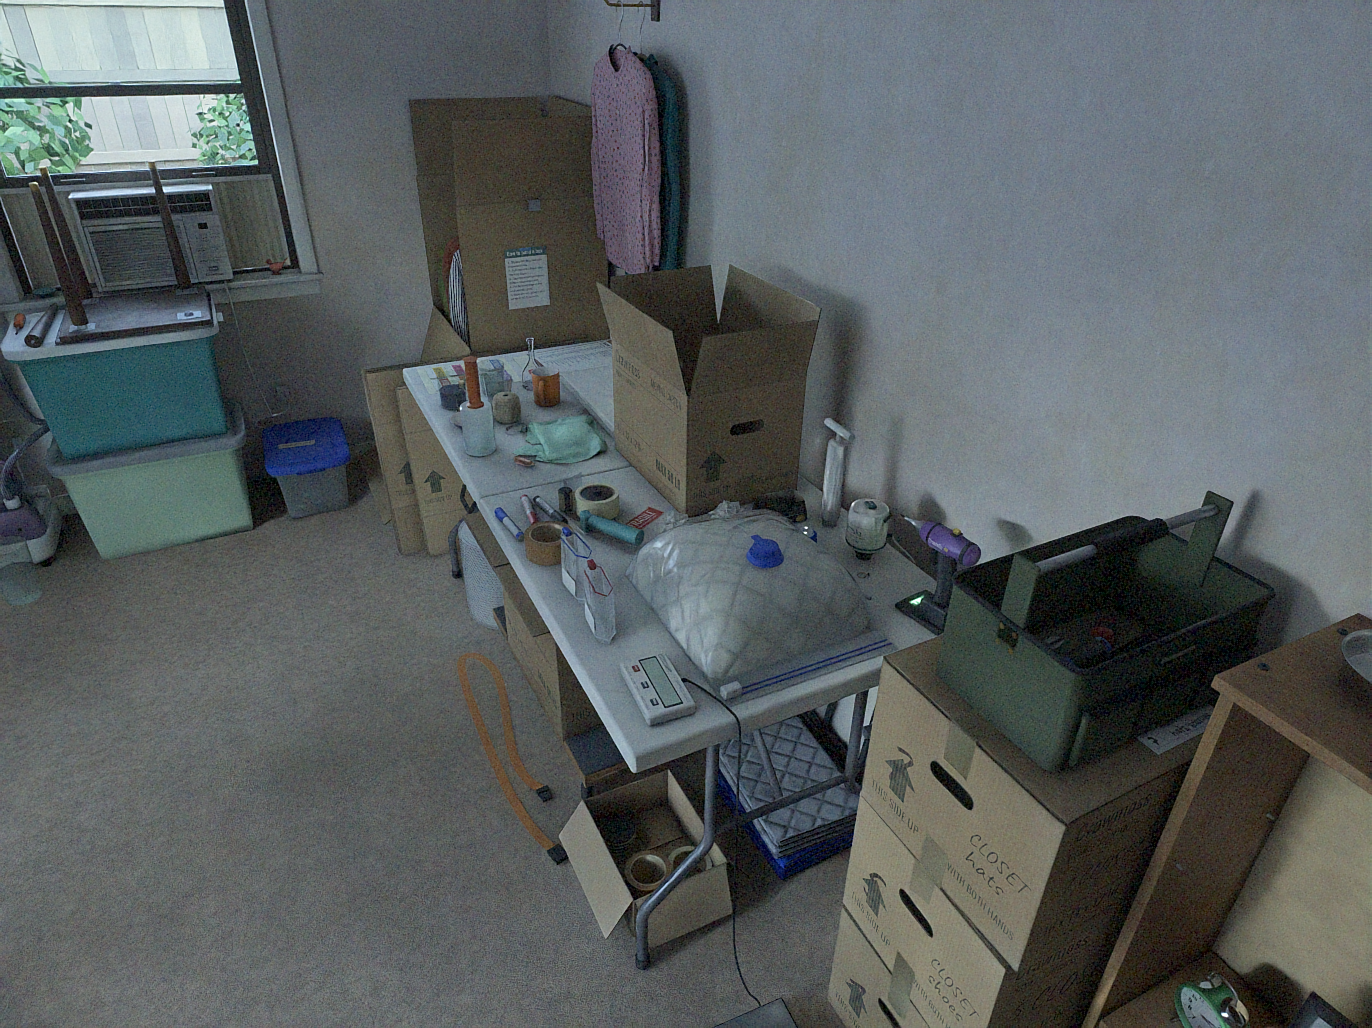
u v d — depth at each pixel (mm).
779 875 2055
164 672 2636
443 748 2395
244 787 2264
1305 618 1261
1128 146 1349
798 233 2185
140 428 2984
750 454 2020
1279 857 1356
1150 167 1324
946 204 1716
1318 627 1247
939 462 1896
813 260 2153
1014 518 1732
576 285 3225
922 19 1669
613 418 2424
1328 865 1288
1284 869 1353
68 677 2608
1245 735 1129
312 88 3137
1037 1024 1393
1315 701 1027
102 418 2912
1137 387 1424
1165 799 1191
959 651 1241
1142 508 1465
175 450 3020
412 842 2129
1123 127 1350
